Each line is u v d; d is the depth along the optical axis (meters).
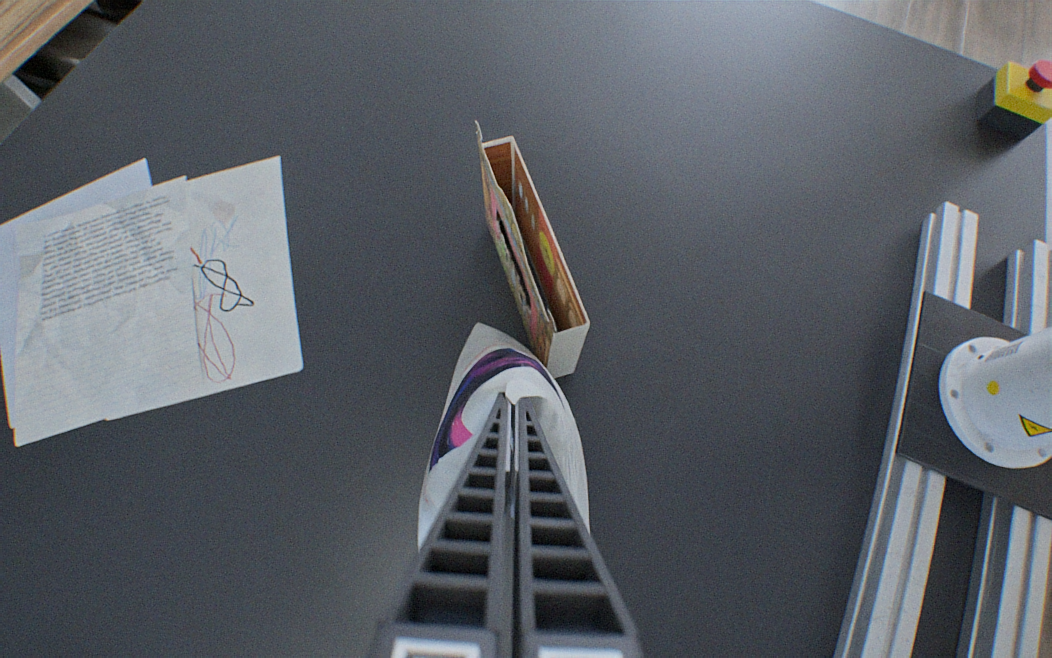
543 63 0.643
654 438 0.477
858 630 0.392
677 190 0.574
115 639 0.410
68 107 0.630
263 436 0.476
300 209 0.565
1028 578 0.393
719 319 0.519
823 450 0.471
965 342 0.461
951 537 0.441
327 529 0.447
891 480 0.445
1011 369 0.383
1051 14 1.897
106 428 0.477
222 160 0.592
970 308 0.524
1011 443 0.404
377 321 0.518
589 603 0.103
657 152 0.592
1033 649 0.371
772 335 0.512
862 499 0.455
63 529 0.442
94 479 0.459
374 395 0.491
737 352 0.506
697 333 0.513
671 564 0.437
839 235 0.555
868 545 0.430
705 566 0.436
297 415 0.484
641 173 0.581
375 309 0.522
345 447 0.473
